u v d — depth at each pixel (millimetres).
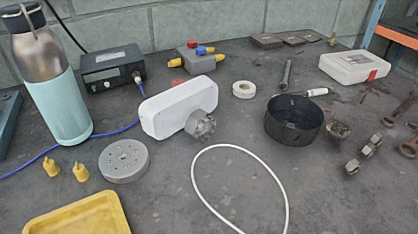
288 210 296
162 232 277
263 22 782
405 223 272
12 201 299
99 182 333
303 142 379
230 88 527
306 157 370
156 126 370
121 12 574
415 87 552
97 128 424
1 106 440
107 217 286
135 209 301
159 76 569
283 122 431
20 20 247
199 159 370
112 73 499
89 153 376
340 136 371
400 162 355
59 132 356
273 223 286
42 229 264
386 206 294
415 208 288
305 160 366
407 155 355
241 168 356
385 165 351
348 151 378
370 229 270
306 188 325
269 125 399
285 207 303
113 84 517
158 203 309
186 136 409
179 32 680
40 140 398
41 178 333
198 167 358
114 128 425
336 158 367
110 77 503
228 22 725
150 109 361
